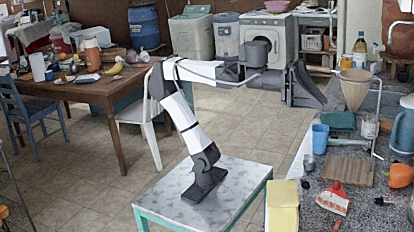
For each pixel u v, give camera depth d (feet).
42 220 7.822
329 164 3.924
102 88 8.297
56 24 17.850
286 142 10.248
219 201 3.623
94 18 20.233
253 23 14.093
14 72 10.010
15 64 23.016
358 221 3.106
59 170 9.861
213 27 17.139
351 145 4.337
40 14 21.681
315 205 3.396
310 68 3.620
